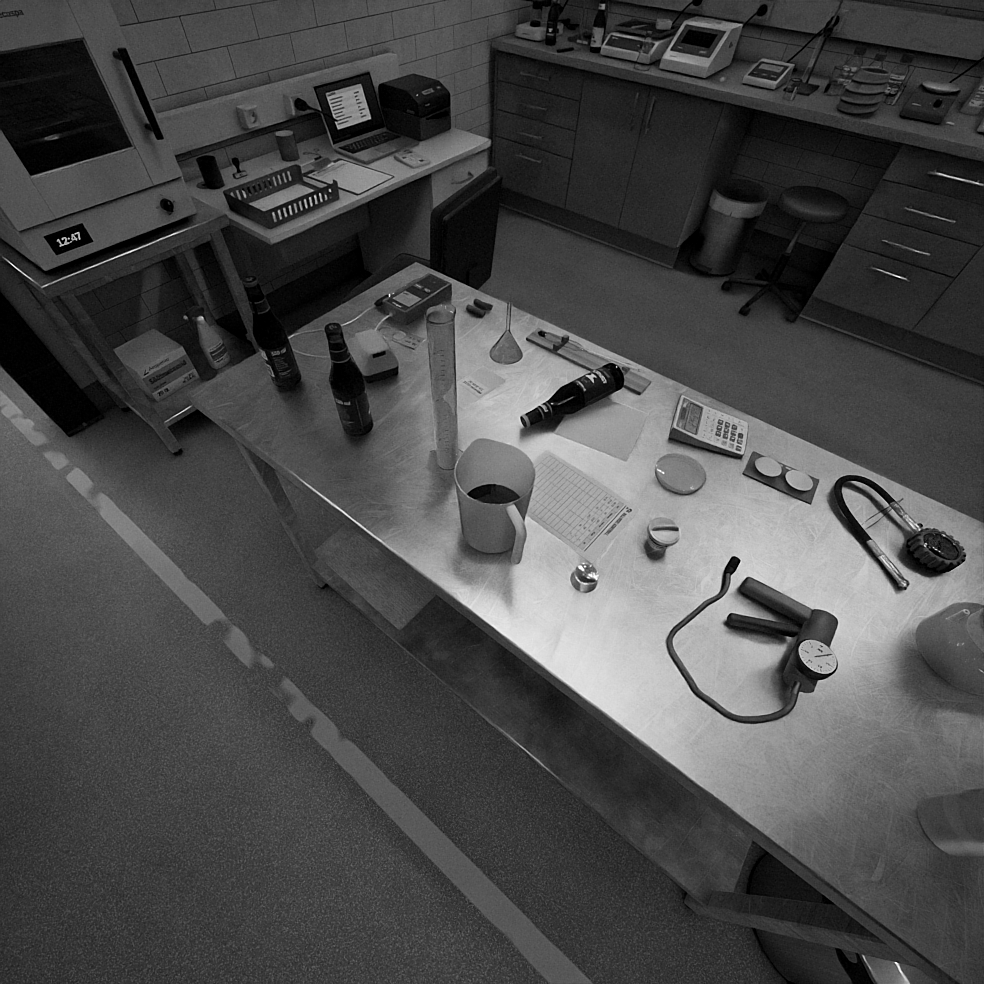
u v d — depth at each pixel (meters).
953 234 2.169
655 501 0.877
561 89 2.793
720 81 2.413
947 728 0.659
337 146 2.240
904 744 0.647
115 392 2.058
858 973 0.885
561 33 2.897
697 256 3.043
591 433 0.974
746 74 2.368
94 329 1.606
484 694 1.363
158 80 1.796
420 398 1.025
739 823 0.605
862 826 0.591
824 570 0.800
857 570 0.801
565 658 0.705
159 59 1.769
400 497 0.871
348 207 1.944
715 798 0.607
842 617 0.752
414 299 1.182
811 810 0.600
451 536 0.824
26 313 1.840
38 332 1.898
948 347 2.478
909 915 0.543
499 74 2.955
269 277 2.537
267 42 2.002
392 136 2.329
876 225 2.311
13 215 1.318
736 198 2.716
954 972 0.516
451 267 1.735
